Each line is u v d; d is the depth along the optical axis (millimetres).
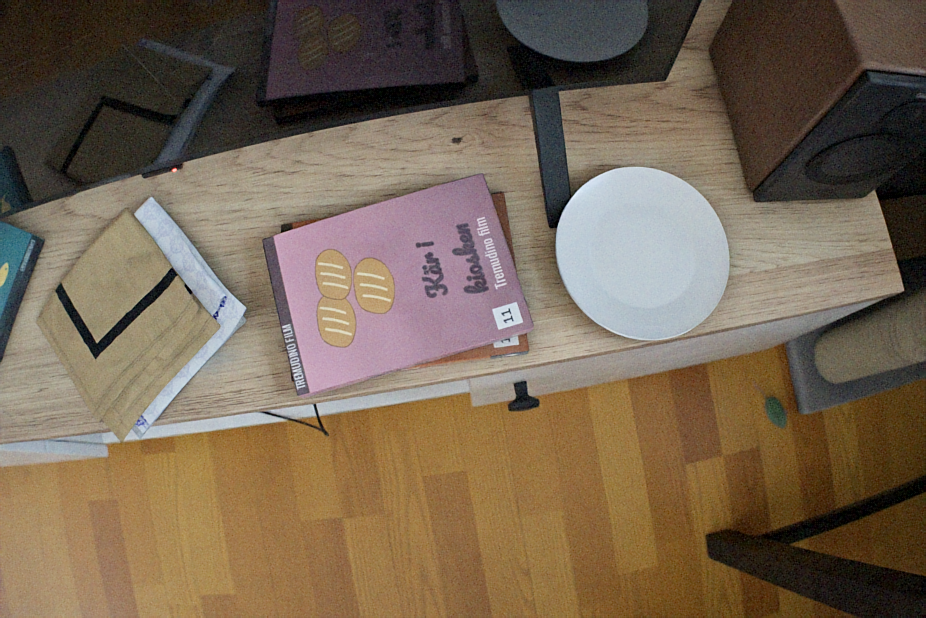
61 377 539
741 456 974
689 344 608
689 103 579
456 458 988
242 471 990
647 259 539
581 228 541
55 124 397
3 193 464
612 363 645
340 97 467
